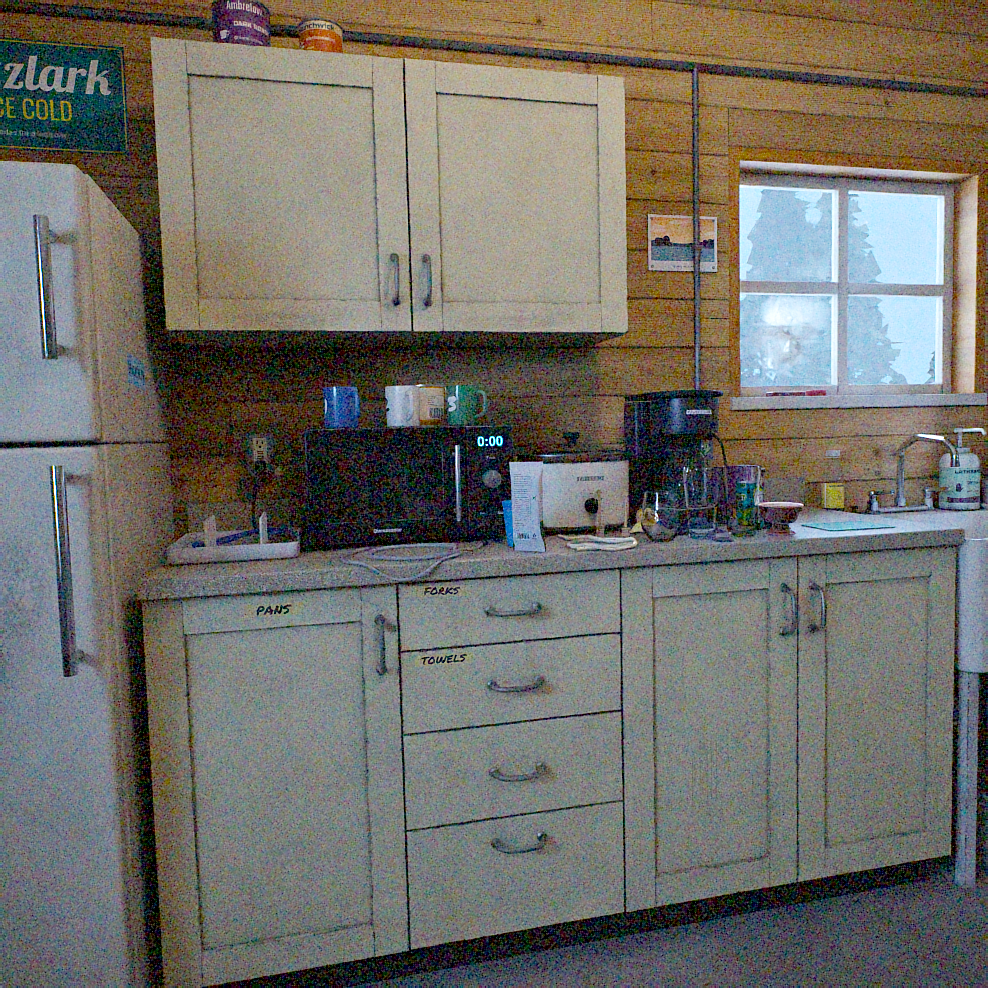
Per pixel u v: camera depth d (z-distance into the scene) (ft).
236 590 4.699
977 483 7.889
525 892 5.342
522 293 6.091
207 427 6.520
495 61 6.883
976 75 8.030
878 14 7.726
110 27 6.167
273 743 4.913
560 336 6.387
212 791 4.845
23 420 4.112
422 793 5.130
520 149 6.017
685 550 5.369
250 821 4.910
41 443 4.331
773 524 5.877
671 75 7.268
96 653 4.266
